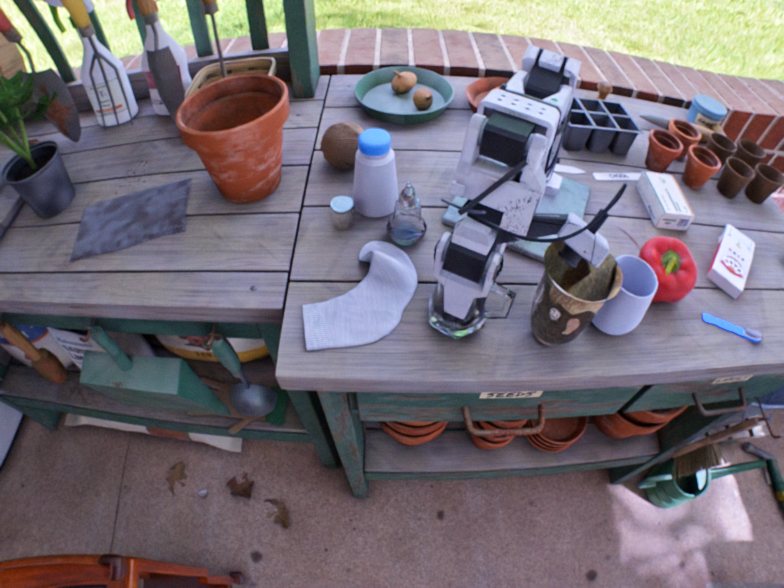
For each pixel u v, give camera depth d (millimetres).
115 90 702
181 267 551
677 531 1076
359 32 922
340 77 821
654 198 596
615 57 914
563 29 3407
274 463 1238
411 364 478
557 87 360
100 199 634
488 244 306
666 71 900
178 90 615
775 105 849
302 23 652
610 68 871
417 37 904
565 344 491
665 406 593
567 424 926
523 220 299
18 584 354
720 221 617
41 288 531
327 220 596
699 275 550
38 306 529
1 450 1132
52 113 607
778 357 471
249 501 1168
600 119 680
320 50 865
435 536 1123
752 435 1078
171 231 585
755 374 492
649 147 658
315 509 1164
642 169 679
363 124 724
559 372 471
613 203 274
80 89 772
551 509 1154
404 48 869
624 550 1061
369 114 739
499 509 1163
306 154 678
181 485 1179
